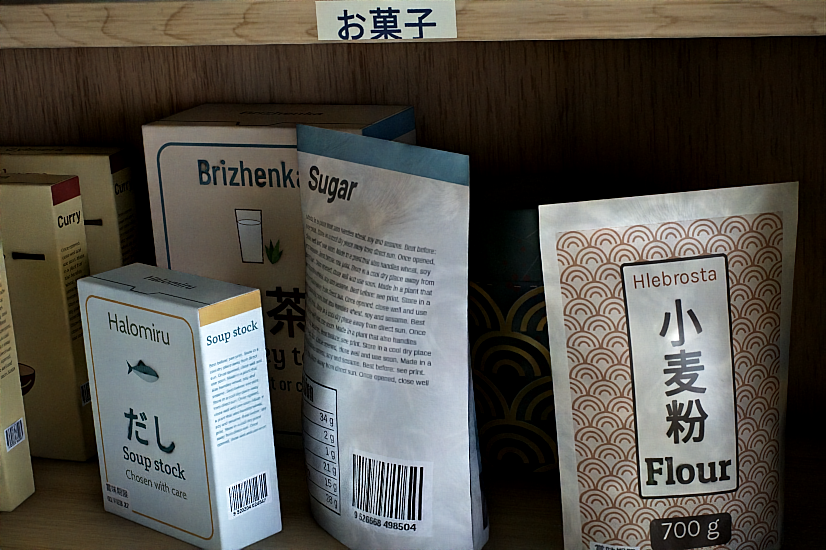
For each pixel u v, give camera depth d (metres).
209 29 0.733
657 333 0.762
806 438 0.947
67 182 0.952
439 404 0.803
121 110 1.059
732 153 0.937
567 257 0.761
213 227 0.961
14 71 1.077
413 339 0.802
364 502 0.832
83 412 0.978
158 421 0.855
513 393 0.906
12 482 0.918
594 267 0.761
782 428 0.797
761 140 0.929
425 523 0.817
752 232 0.770
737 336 0.770
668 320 0.762
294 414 0.974
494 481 0.916
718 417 0.768
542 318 0.891
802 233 0.936
